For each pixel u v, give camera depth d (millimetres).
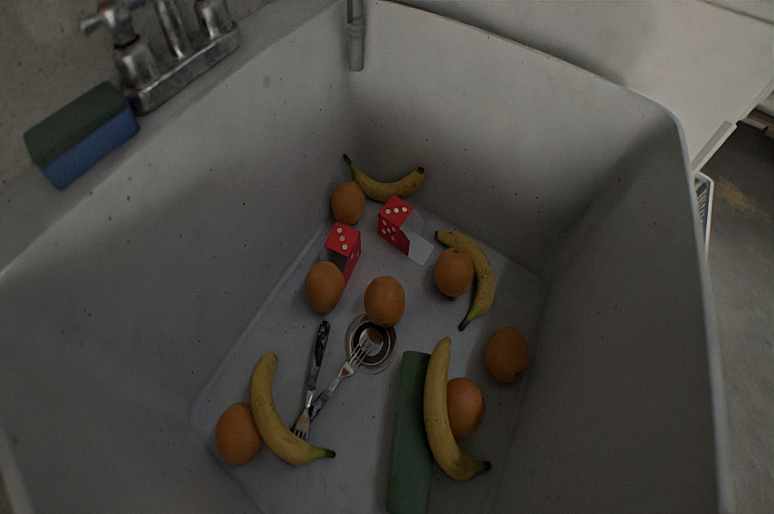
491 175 498
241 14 427
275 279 540
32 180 251
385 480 395
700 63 343
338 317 521
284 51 386
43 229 218
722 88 341
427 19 416
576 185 415
